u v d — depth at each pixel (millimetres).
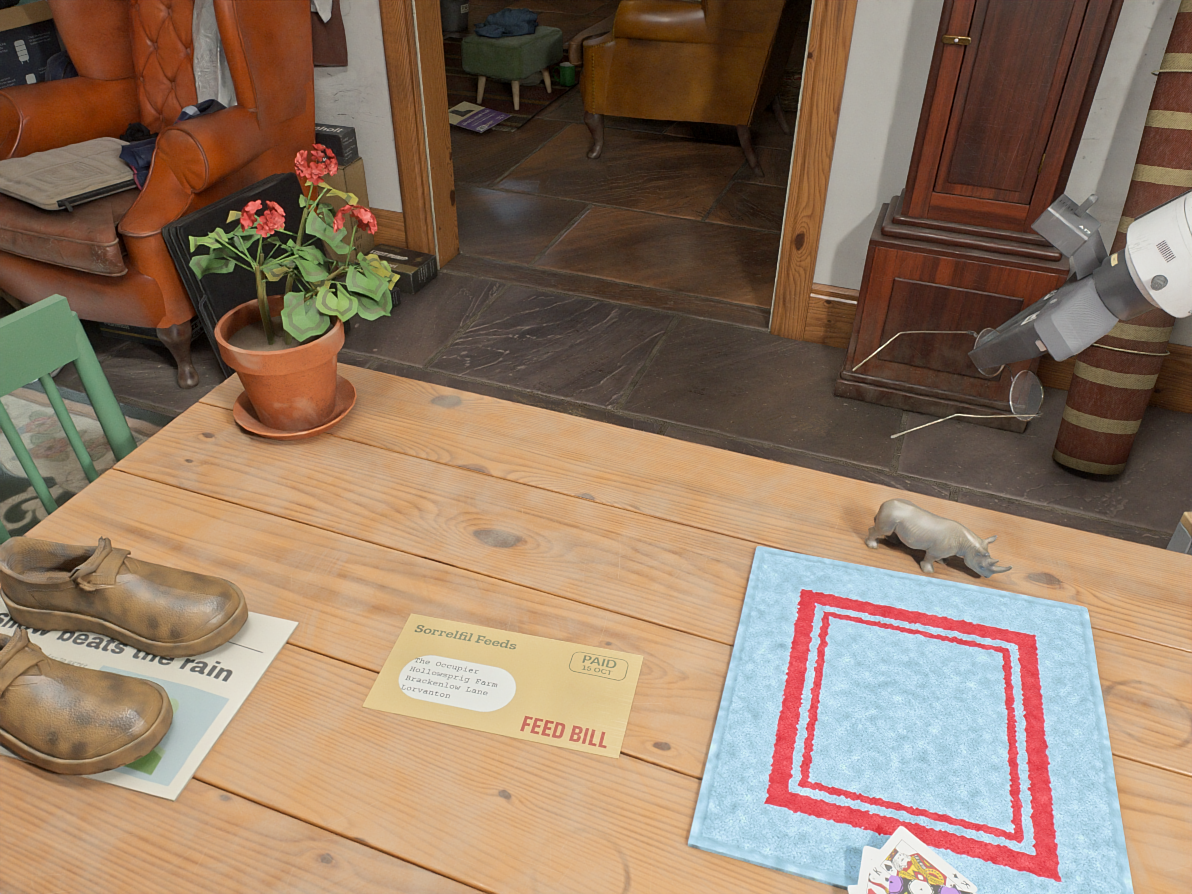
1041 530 994
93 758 727
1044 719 796
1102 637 875
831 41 2329
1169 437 2428
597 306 2971
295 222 2581
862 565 943
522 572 938
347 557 953
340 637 868
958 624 881
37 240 2324
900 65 2322
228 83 2642
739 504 1024
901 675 831
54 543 866
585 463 1081
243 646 850
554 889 679
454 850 702
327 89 2942
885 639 865
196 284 2354
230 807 729
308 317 963
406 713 800
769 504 1025
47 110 2618
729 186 3794
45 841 705
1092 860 695
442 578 930
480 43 4372
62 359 1140
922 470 2310
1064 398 2571
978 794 738
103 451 2325
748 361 2711
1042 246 2217
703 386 2607
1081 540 982
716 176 3873
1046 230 808
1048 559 959
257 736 781
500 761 764
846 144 2471
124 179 2432
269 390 1072
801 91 2437
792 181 2561
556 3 6433
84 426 2409
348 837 712
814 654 850
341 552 959
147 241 2307
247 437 1116
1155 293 756
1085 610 896
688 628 880
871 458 2347
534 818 723
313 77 2754
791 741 776
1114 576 940
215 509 1011
